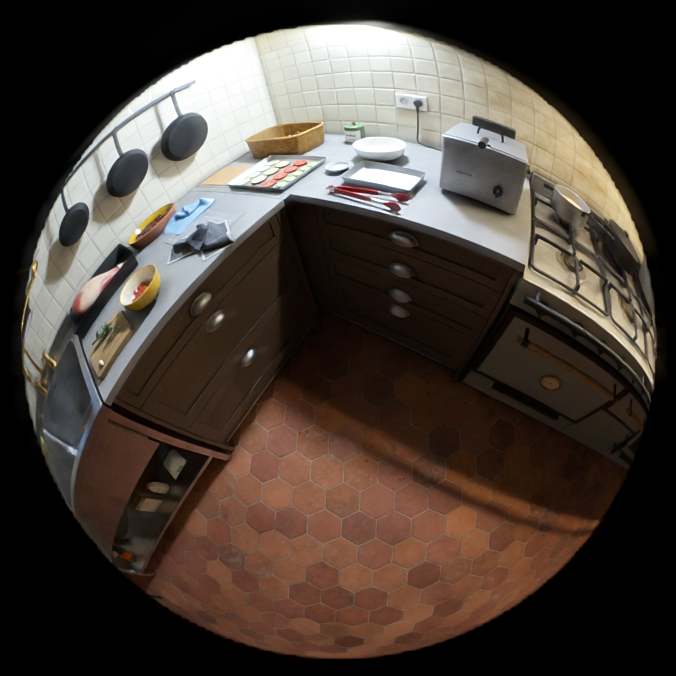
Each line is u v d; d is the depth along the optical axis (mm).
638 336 420
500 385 1044
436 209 703
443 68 546
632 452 510
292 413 1386
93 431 494
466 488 1066
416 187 779
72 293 721
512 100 499
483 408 1250
